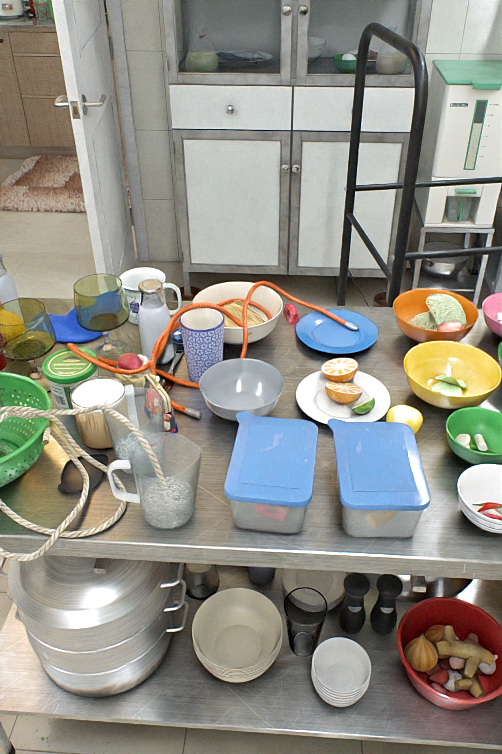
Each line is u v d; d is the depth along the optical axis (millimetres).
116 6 2712
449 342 1239
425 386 1225
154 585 1236
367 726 1288
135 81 2894
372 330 1369
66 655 1231
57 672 1292
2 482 978
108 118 2713
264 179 2664
